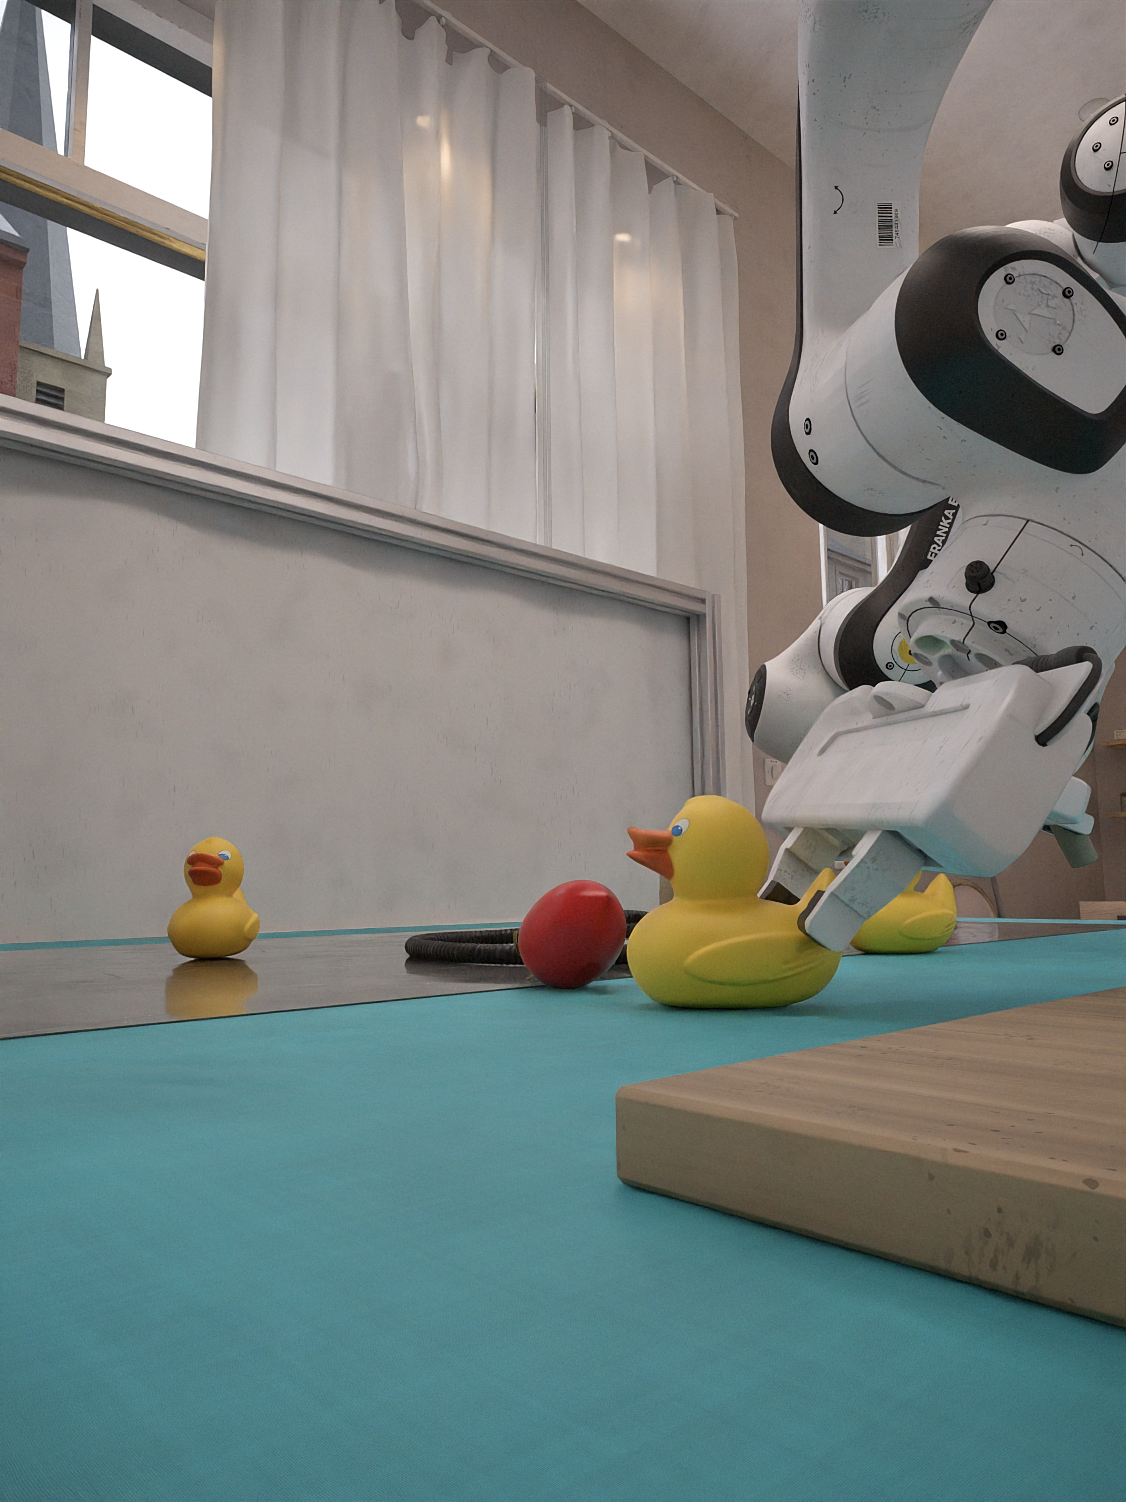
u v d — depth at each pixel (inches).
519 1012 16.73
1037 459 16.41
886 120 20.04
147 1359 4.54
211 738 47.88
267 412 84.04
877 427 17.80
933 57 19.19
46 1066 12.12
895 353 16.56
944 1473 3.59
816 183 20.60
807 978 16.29
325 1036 14.29
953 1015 15.74
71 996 19.71
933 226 163.58
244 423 83.83
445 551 56.46
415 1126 8.88
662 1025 15.01
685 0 121.16
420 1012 16.89
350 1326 4.85
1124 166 28.78
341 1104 9.81
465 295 102.39
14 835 41.84
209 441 83.50
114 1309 5.08
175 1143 8.38
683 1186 6.60
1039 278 15.96
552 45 117.33
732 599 122.37
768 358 140.81
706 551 122.83
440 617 57.37
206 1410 4.09
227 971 25.21
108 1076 11.42
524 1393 4.19
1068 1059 7.99
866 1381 4.26
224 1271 5.57
